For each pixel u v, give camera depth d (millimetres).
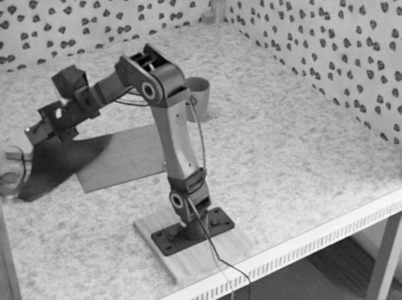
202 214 1496
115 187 1684
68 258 1491
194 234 1501
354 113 1950
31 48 2097
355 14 1816
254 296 2277
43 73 2102
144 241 1539
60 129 1641
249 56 2222
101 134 1858
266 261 1505
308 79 2091
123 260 1491
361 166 1779
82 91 1536
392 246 1906
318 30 1974
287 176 1737
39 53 2122
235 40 2306
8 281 1155
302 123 1927
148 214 1610
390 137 1849
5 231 1078
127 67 1353
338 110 1985
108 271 1464
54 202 1634
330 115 1963
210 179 1719
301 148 1833
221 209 1590
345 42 1887
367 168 1773
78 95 1580
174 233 1523
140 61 1413
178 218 1576
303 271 2372
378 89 1830
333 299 2276
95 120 1910
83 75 1609
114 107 1964
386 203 1670
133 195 1662
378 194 1691
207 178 1722
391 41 1731
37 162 1717
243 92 2048
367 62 1835
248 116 1947
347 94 1951
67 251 1508
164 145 1411
